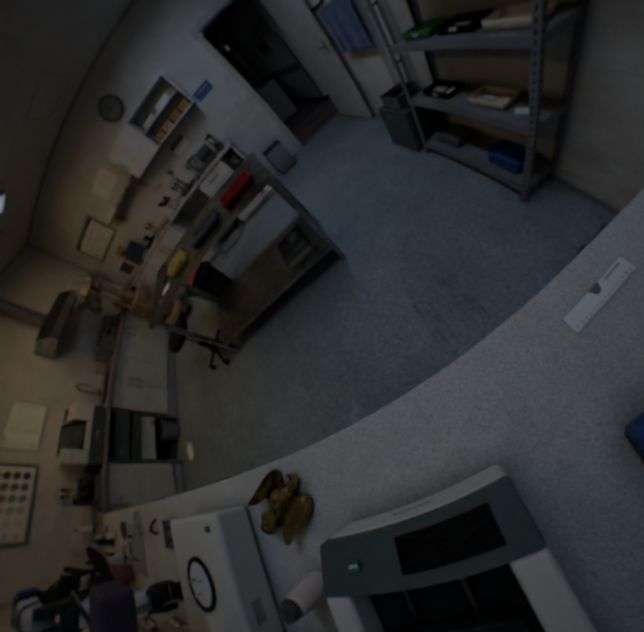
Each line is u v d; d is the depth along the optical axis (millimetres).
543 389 234
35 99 969
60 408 1734
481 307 1057
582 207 795
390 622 160
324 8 1151
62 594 316
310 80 3125
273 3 1389
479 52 749
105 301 3048
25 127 1055
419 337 1223
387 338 1341
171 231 2713
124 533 813
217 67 1886
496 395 274
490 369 292
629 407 151
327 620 248
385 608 172
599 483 145
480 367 303
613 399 167
